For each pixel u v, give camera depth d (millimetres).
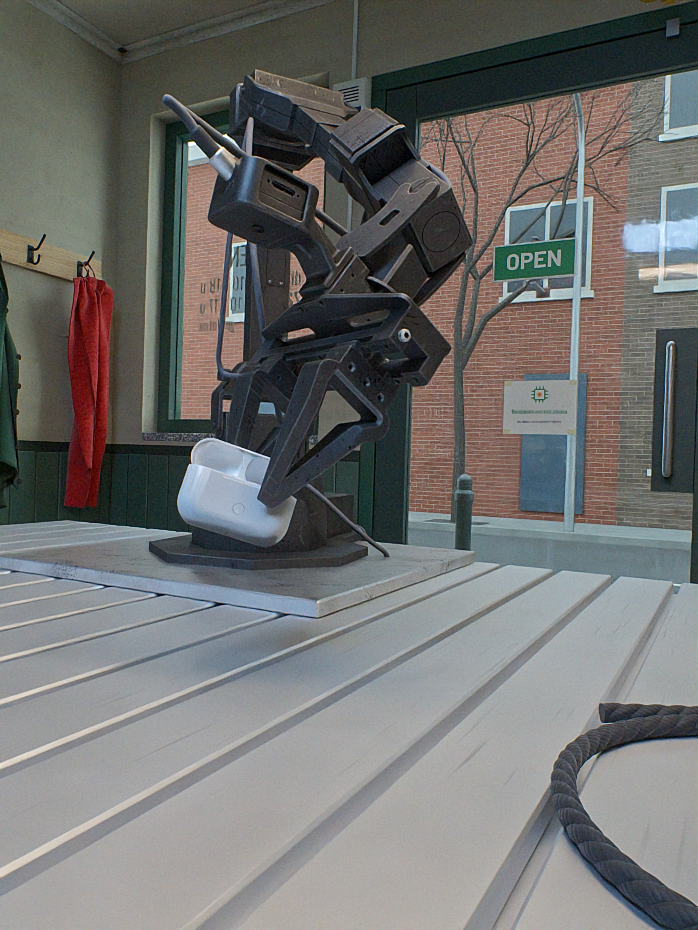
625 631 497
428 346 364
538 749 289
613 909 187
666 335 1867
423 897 189
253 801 239
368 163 479
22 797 236
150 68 2674
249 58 2470
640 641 483
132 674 369
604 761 279
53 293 2495
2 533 937
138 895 186
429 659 413
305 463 375
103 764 263
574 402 1989
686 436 1845
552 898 191
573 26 1977
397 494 2213
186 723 305
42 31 2420
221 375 692
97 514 2706
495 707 336
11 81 2323
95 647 416
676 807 244
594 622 522
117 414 2741
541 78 2018
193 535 725
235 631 476
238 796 242
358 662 403
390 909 184
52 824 220
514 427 2065
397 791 249
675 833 226
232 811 231
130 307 2714
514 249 1944
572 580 705
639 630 502
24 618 481
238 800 239
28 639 429
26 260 2371
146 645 424
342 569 646
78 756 269
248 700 335
